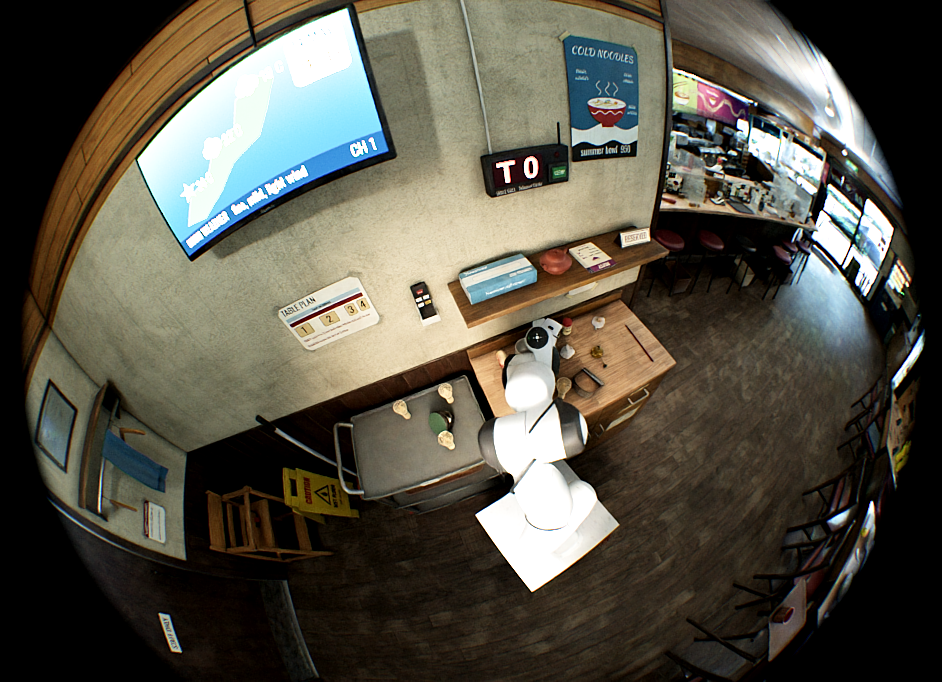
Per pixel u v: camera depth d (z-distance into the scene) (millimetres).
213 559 782
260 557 1088
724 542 982
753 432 1364
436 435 1112
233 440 1108
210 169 311
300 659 745
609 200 883
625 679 560
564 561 786
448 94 506
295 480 1383
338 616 1104
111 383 512
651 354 1093
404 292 900
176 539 611
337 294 806
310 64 250
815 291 1907
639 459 1548
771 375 1567
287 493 1194
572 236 959
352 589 1252
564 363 1152
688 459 1442
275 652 637
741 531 968
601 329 1227
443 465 1027
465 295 873
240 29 163
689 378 1805
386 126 382
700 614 708
